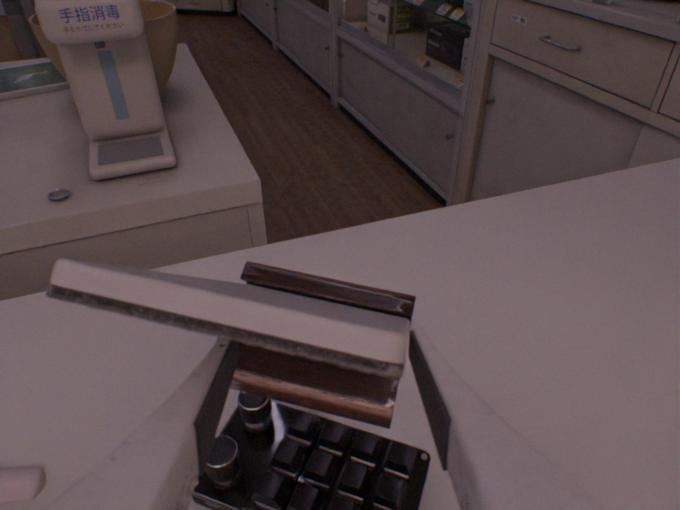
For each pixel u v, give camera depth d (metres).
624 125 1.279
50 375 0.395
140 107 0.573
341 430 0.318
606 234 0.543
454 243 0.532
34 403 0.374
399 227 0.557
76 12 0.450
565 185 0.629
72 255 0.514
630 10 1.182
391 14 2.614
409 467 0.302
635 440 0.346
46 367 0.402
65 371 0.399
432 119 2.122
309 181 2.422
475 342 0.419
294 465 0.304
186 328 0.109
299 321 0.106
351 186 2.379
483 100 1.773
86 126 0.566
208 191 0.526
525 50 1.509
